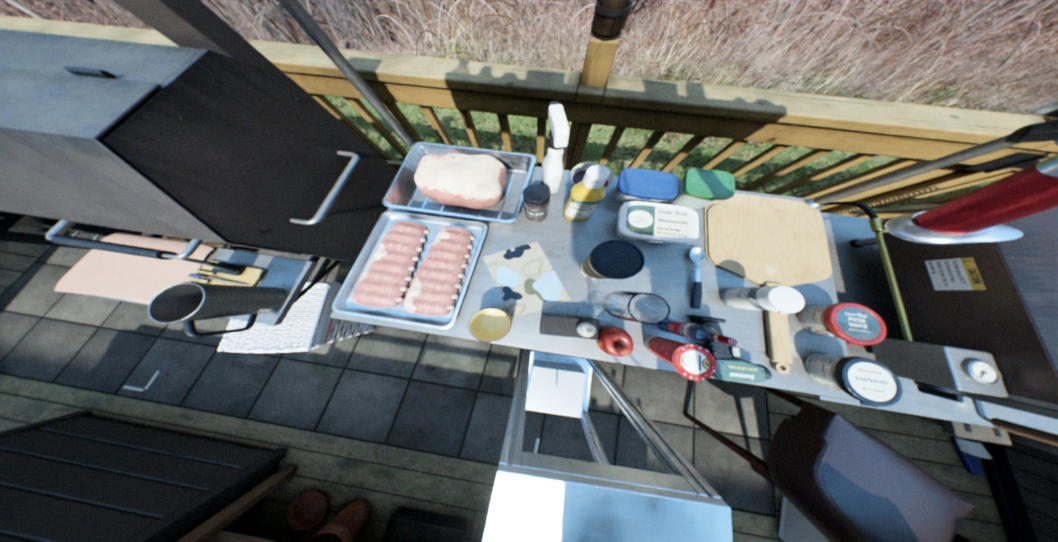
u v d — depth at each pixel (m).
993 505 1.015
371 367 1.203
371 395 1.159
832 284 0.464
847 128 0.643
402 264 0.454
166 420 1.122
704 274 0.471
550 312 0.445
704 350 0.323
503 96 0.716
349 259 0.639
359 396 1.158
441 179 0.426
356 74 0.355
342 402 1.149
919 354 0.384
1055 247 0.344
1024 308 0.344
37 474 0.821
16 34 0.332
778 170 0.922
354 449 1.083
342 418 1.126
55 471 0.840
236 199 0.386
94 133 0.260
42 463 0.861
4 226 0.734
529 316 0.442
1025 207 0.151
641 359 0.417
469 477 1.048
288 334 0.902
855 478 0.667
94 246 0.426
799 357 0.418
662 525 0.318
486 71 0.683
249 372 1.194
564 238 0.498
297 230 0.490
